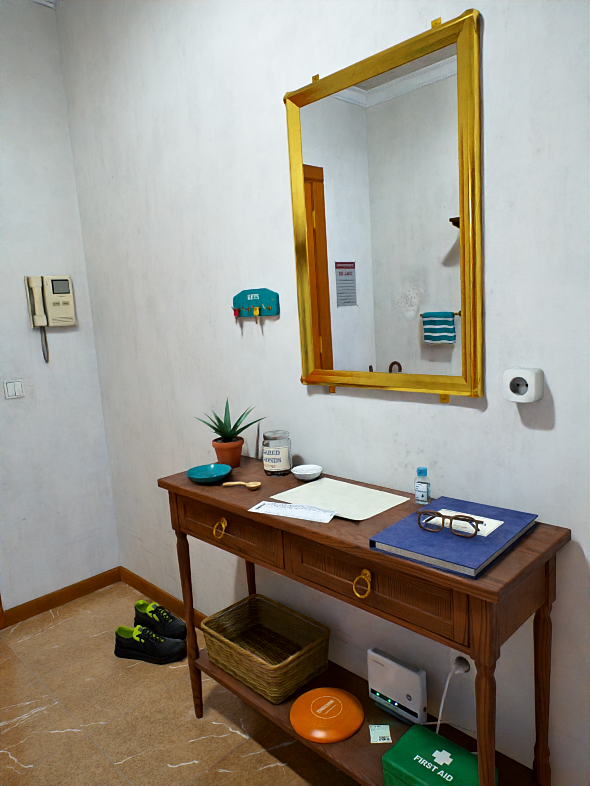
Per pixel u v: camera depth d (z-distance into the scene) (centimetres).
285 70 154.3
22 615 246.9
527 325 117.7
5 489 239.8
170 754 166.7
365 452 154.8
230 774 158.1
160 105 197.8
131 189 219.7
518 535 112.2
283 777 156.0
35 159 239.4
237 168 174.3
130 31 203.9
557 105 107.3
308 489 151.0
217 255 187.9
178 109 190.8
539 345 116.6
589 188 105.5
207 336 198.9
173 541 238.7
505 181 116.4
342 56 140.3
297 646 176.7
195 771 159.9
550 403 116.8
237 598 210.7
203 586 226.9
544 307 114.7
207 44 175.4
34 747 172.8
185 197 195.6
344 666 174.2
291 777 155.8
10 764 166.7
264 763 161.2
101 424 268.1
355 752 136.5
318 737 140.1
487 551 103.1
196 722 179.1
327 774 156.1
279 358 173.9
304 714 146.8
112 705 189.4
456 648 103.9
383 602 114.8
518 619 107.7
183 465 223.6
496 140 116.5
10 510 241.8
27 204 238.3
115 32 210.9
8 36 229.0
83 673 207.5
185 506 165.7
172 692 194.0
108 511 273.6
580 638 119.9
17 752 171.2
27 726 182.0
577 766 124.8
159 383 227.1
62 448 255.8
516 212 115.8
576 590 118.9
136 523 260.9
